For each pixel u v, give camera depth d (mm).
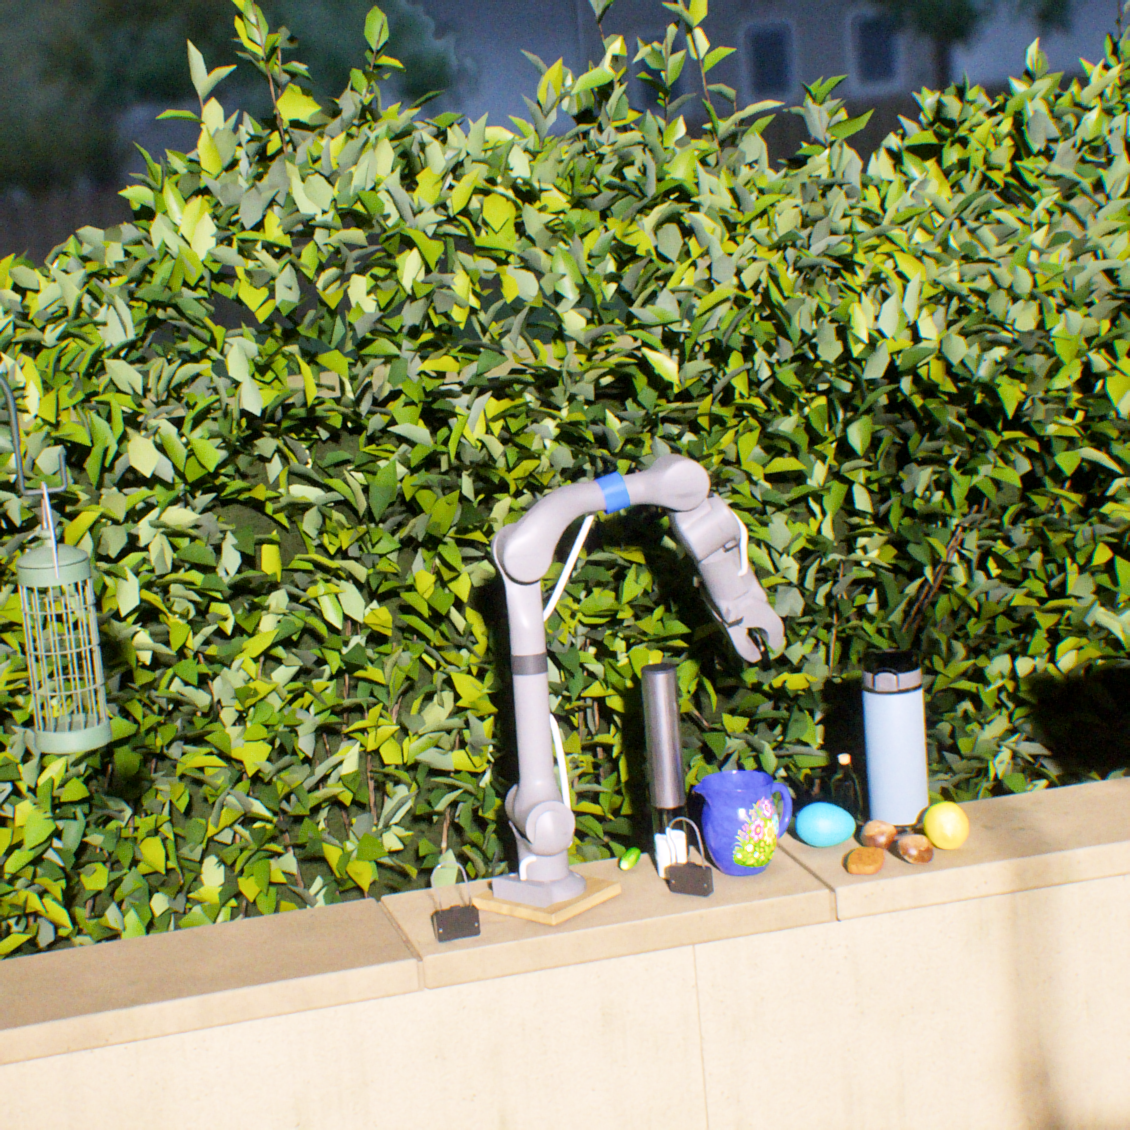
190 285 3882
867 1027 3690
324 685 3835
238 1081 3504
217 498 3938
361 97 4120
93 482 3706
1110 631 4136
